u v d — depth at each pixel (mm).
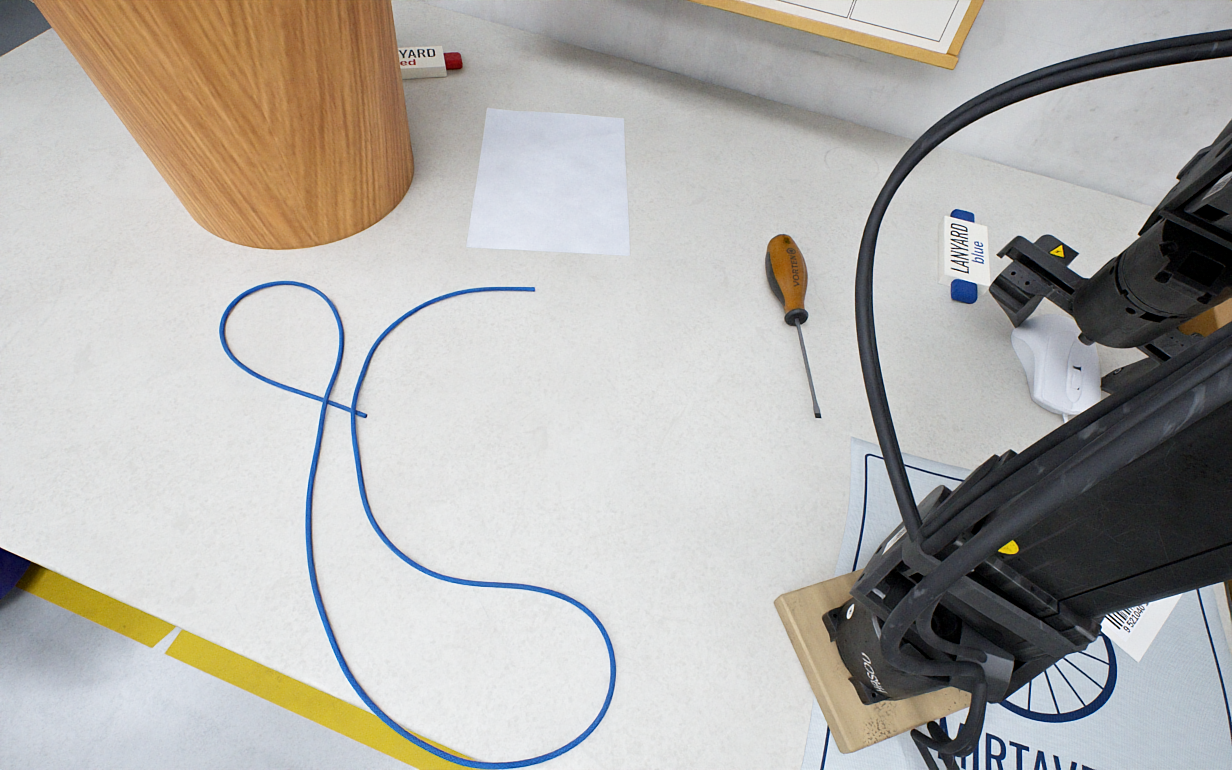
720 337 508
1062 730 367
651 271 542
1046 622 257
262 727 1119
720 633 382
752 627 386
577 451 442
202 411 436
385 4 451
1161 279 334
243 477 413
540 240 551
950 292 557
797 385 488
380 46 455
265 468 417
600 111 663
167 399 439
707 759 345
